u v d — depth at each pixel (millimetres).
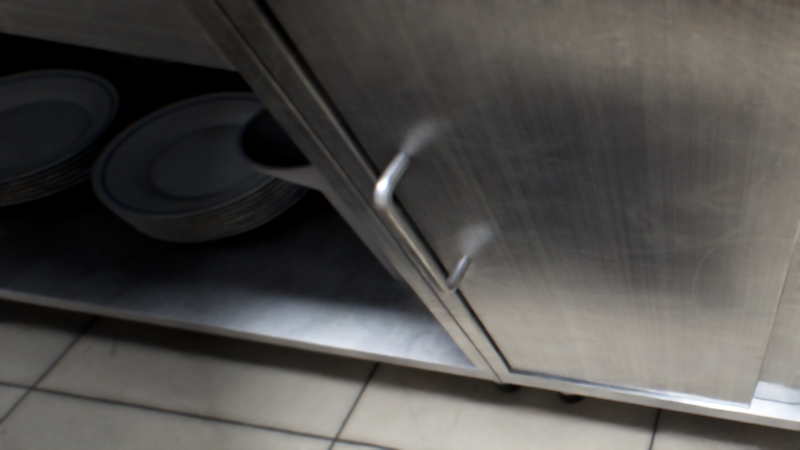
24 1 293
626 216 384
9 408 768
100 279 697
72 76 813
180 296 694
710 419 848
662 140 319
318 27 286
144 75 904
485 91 307
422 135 344
